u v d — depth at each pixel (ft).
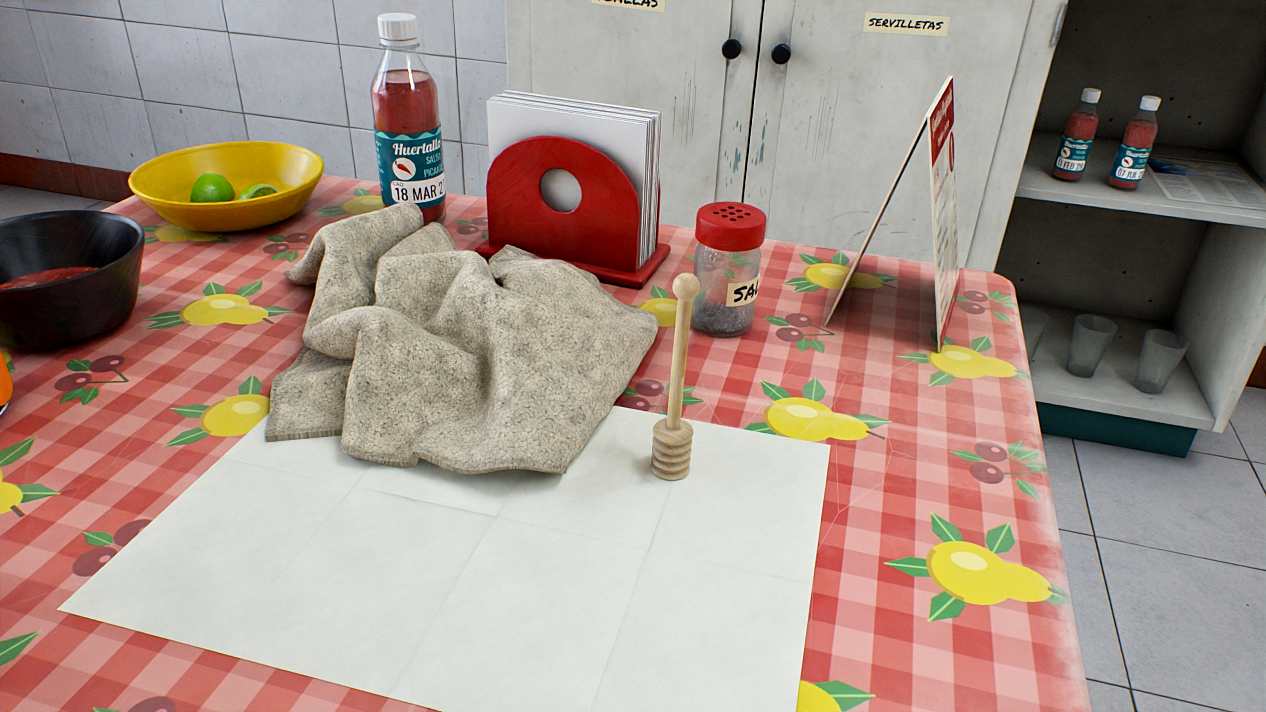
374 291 1.805
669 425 1.446
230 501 1.392
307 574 1.268
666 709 1.102
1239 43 5.456
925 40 4.689
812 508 1.432
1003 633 1.228
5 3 7.757
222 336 1.812
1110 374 5.767
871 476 1.509
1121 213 6.125
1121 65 5.684
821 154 5.132
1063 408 5.764
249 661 1.139
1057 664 1.187
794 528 1.390
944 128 1.833
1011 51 4.606
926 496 1.470
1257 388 6.471
